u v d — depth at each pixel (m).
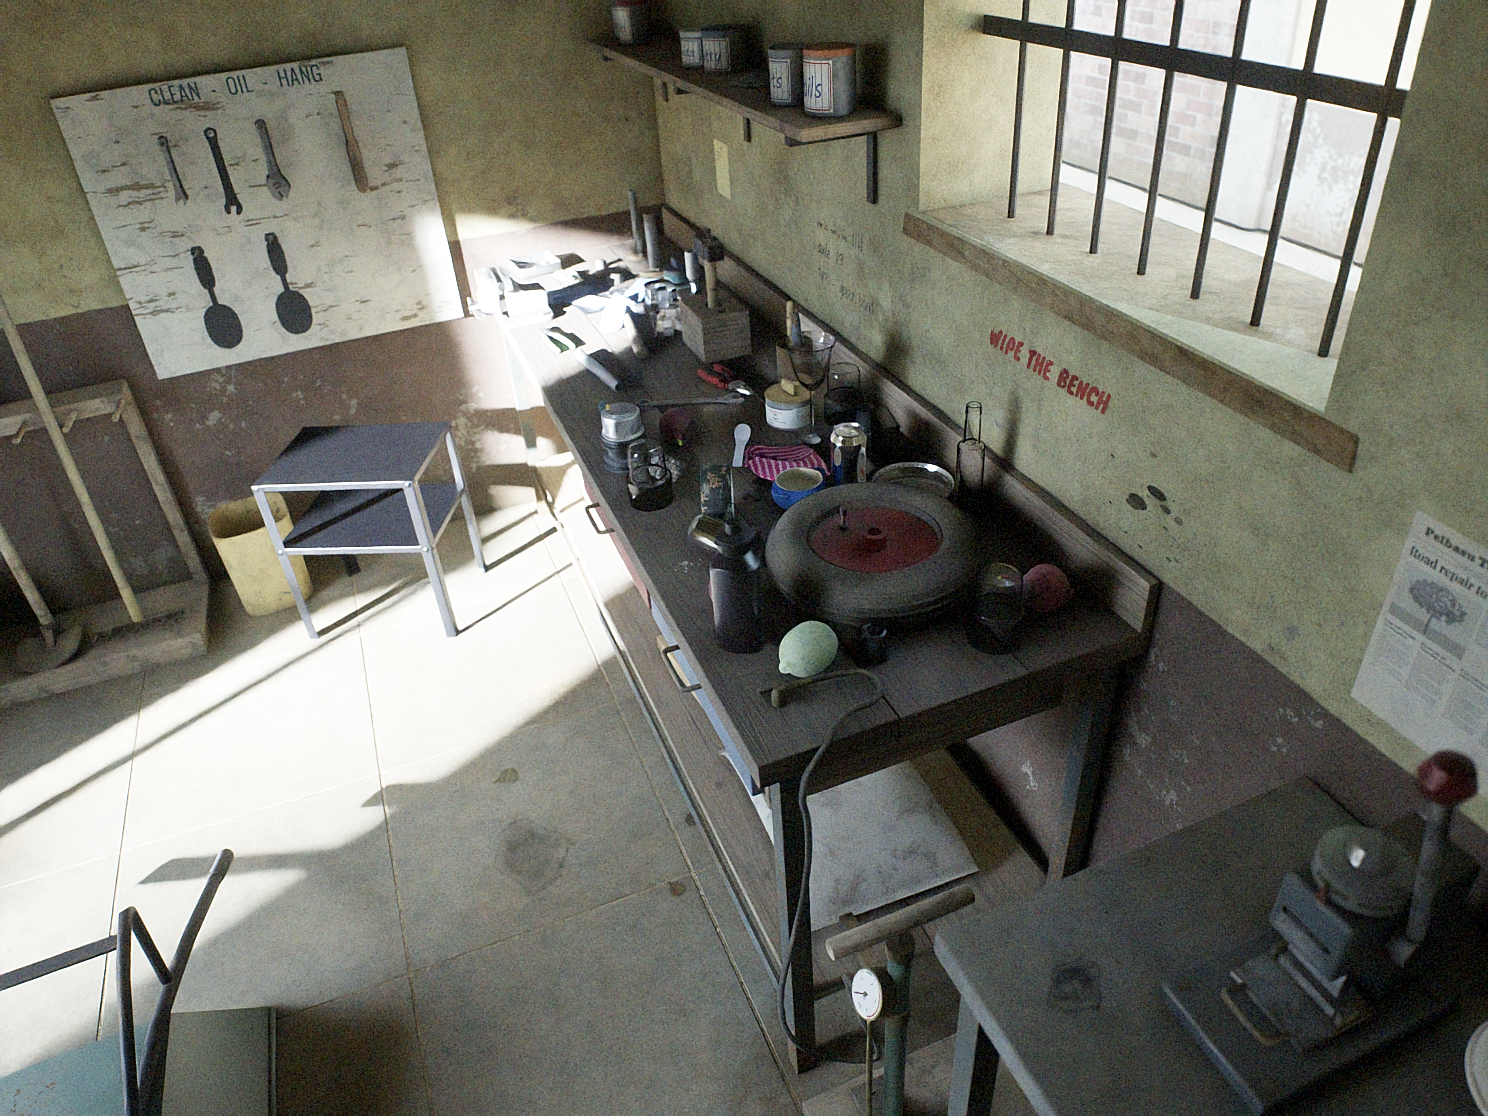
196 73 2.594
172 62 2.562
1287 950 1.043
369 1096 1.861
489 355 3.287
